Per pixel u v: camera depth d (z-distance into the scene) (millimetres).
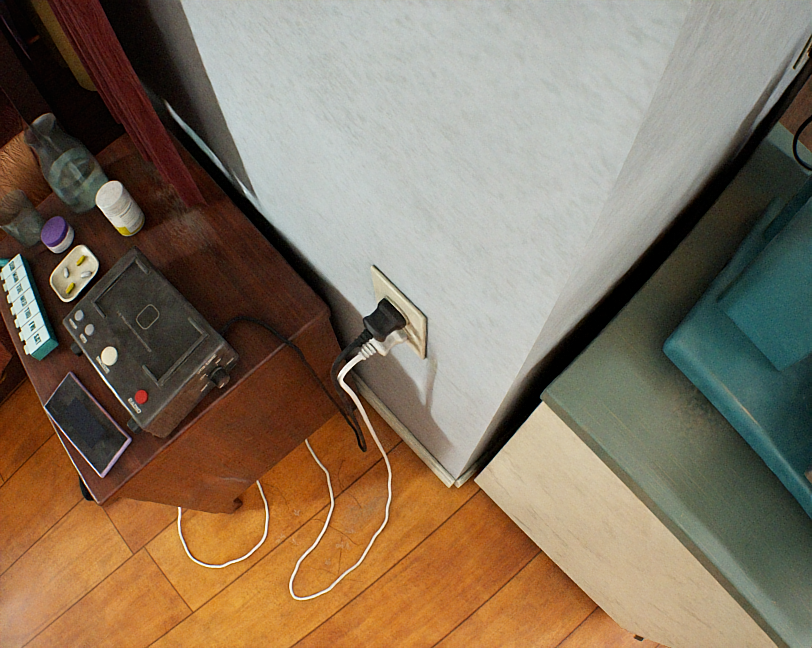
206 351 650
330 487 1192
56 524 1163
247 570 1130
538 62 179
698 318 423
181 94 709
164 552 1144
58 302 764
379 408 1183
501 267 317
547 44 169
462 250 344
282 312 743
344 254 584
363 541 1151
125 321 669
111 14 745
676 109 183
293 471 1213
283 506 1184
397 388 898
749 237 453
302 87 362
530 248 276
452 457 941
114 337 661
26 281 751
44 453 1232
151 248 790
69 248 800
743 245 450
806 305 331
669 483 413
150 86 889
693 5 116
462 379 547
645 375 448
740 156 759
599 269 332
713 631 519
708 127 276
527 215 257
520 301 327
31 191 929
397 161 329
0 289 780
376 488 1194
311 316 740
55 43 746
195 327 662
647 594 649
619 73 153
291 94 387
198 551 1146
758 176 523
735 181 520
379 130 318
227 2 352
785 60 388
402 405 982
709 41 151
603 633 1043
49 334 720
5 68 630
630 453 425
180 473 805
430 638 1064
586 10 144
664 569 523
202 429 753
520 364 395
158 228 802
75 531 1158
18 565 1115
